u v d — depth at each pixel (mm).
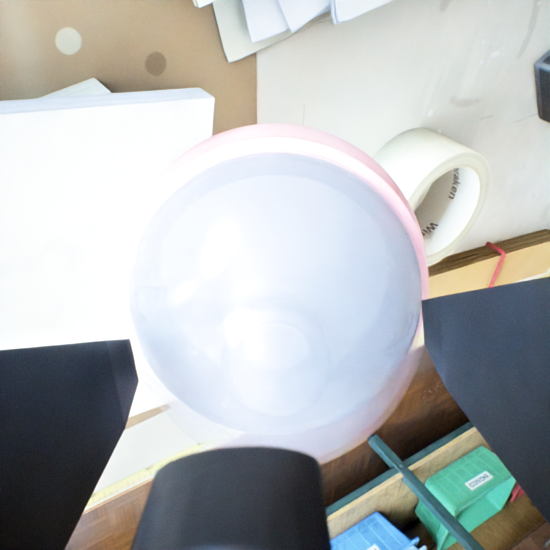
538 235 648
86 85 293
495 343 89
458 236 482
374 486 2305
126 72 307
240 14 323
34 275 295
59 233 290
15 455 81
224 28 322
